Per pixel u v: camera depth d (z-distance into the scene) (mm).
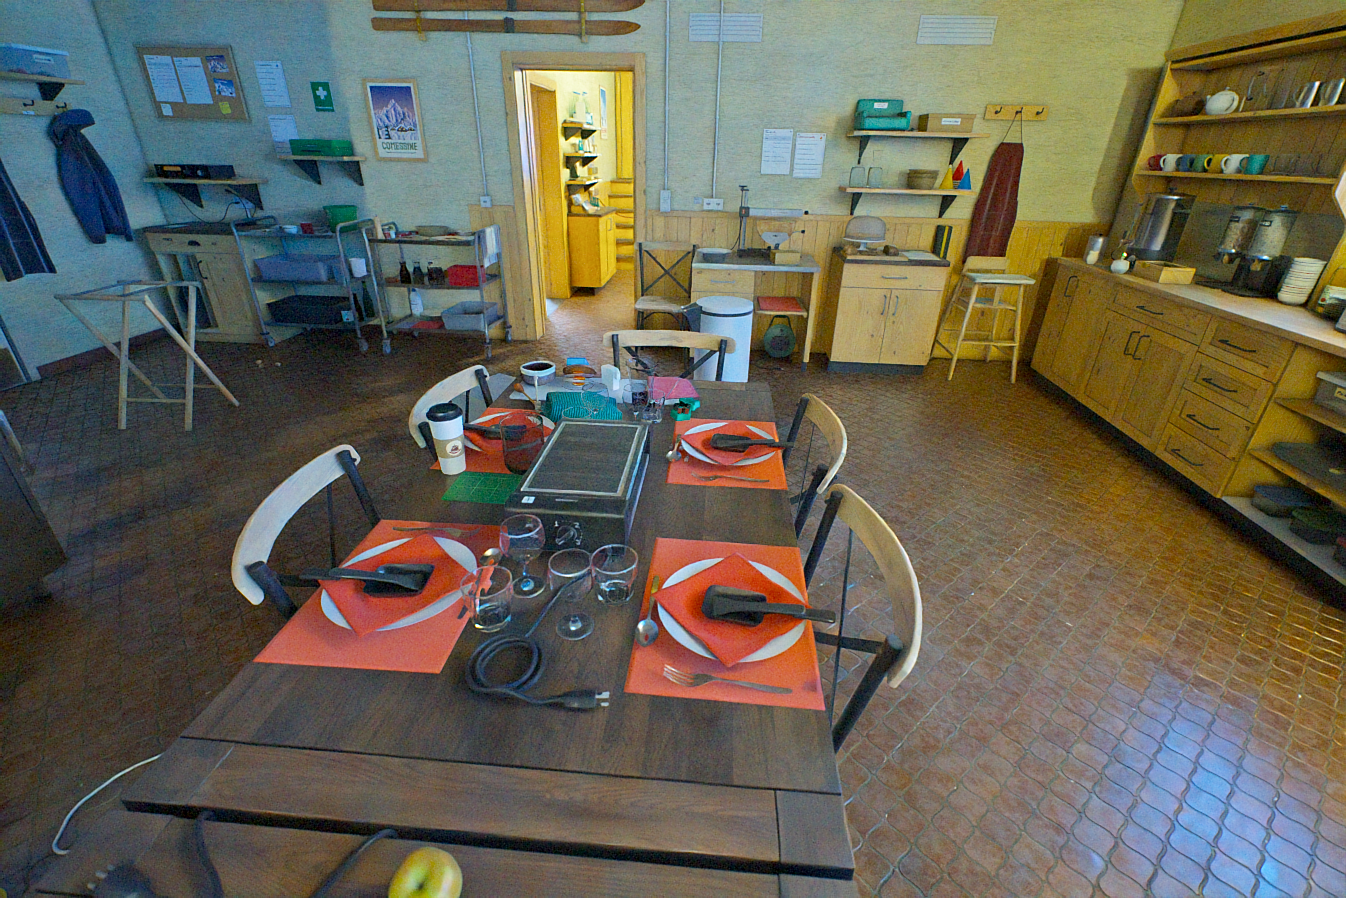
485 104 4383
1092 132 4166
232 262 4567
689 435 1646
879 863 1400
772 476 1497
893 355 4429
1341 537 2302
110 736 1655
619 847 698
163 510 2669
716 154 4397
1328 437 2591
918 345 4382
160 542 2458
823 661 1955
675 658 953
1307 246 2928
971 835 1463
